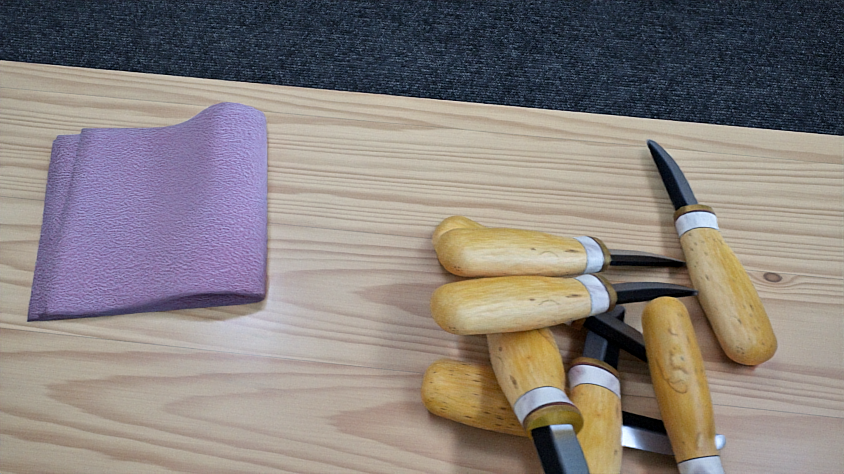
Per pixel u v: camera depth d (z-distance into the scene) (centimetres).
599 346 46.6
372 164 55.5
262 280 49.8
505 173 55.2
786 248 52.3
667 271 51.3
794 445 45.5
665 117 170.6
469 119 57.7
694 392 42.0
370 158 55.8
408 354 48.1
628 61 179.0
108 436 45.4
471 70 177.1
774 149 56.5
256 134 54.5
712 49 181.1
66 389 46.8
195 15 185.3
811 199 54.3
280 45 180.5
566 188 54.6
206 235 49.8
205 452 44.9
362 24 184.2
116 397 46.6
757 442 45.5
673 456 45.1
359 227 52.8
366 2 188.0
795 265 51.6
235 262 49.4
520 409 40.2
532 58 179.2
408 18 185.4
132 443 45.2
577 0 189.0
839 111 171.9
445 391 44.1
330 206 53.7
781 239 52.6
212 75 175.7
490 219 53.2
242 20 184.6
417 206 53.7
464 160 55.8
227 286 48.5
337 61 178.2
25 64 60.1
